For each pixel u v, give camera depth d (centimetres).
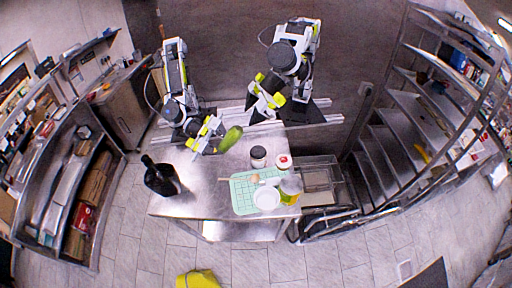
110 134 148.8
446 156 72.3
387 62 82.4
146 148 192.1
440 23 47.2
